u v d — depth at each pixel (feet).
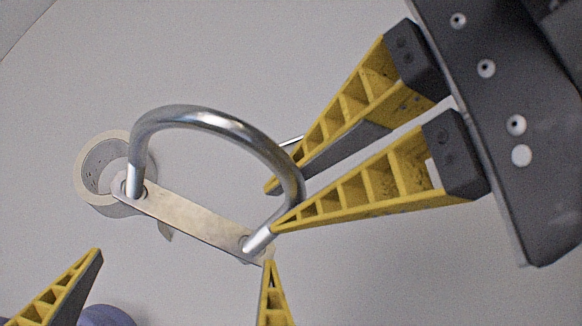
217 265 1.404
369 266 1.388
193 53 1.862
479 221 1.445
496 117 0.346
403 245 1.418
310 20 1.937
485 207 1.470
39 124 1.716
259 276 1.383
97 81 1.815
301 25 1.922
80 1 2.137
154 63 1.845
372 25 1.914
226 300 1.345
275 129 1.654
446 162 0.395
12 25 1.924
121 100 1.752
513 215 0.320
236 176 1.562
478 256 1.383
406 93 0.472
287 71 1.790
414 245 1.416
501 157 0.336
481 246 1.400
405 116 0.520
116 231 1.466
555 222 0.289
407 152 0.472
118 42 1.930
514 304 1.286
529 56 0.326
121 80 1.808
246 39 1.890
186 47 1.883
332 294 1.347
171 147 1.630
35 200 1.529
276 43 1.871
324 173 1.558
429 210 1.475
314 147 0.595
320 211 0.541
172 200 0.802
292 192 0.575
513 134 0.329
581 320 1.212
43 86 1.828
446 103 1.694
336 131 0.569
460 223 1.446
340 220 0.547
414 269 1.376
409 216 1.468
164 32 1.941
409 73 0.451
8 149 1.658
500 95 0.346
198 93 1.751
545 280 1.315
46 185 1.562
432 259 1.389
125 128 1.681
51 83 1.833
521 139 0.324
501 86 0.346
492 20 0.360
